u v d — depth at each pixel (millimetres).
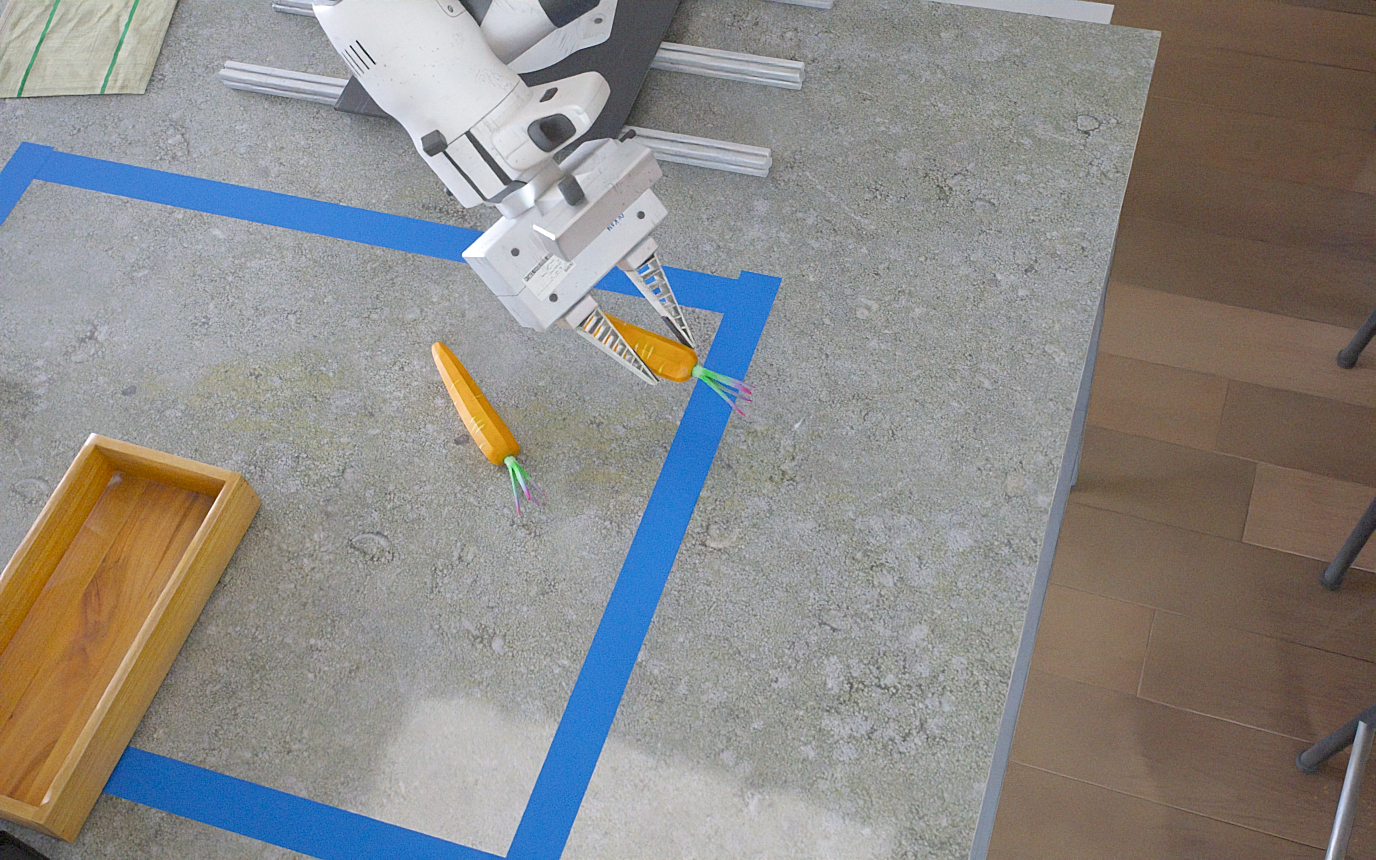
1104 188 1396
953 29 1525
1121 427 2224
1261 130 2489
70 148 1576
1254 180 2436
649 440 1306
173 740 1206
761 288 1379
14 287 1481
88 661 1240
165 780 1188
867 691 1163
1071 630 2065
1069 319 1324
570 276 1097
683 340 1165
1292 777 1926
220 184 1524
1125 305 2336
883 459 1270
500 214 1461
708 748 1153
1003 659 1164
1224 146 2480
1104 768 1959
